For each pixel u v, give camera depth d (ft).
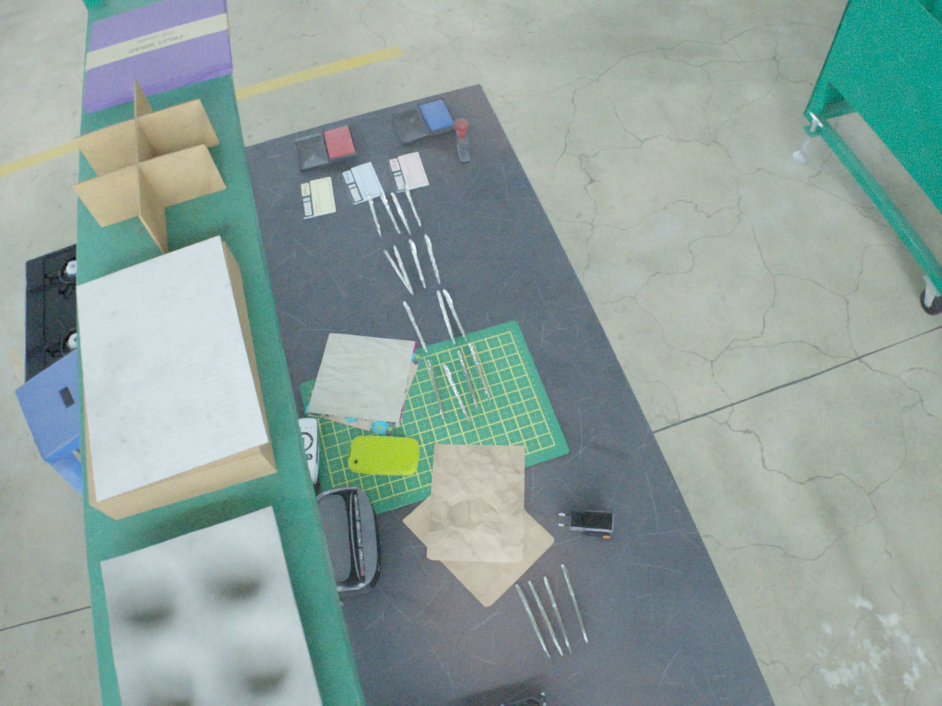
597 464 4.102
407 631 3.689
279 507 2.371
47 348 7.247
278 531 2.236
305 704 1.951
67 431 5.869
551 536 3.899
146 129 3.073
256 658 2.104
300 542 2.305
